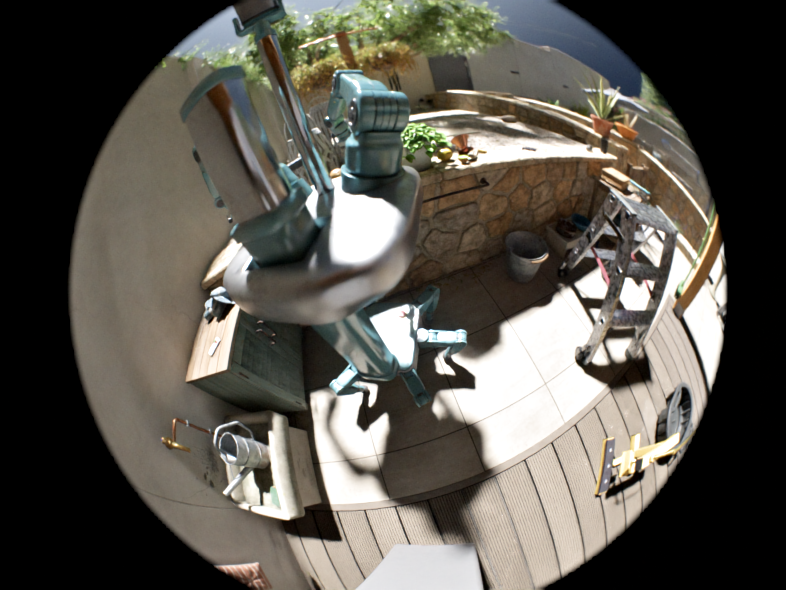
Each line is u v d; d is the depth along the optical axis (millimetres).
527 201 1158
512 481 569
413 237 356
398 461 776
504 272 1333
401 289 1408
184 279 755
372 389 1052
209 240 1037
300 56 1351
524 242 1236
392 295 1437
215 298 724
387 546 446
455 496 600
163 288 582
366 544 460
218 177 222
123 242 299
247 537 254
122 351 239
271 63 201
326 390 1096
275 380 851
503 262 1390
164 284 593
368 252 295
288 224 301
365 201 395
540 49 2265
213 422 620
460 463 707
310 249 329
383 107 301
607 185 896
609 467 334
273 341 916
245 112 172
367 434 894
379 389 1044
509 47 2541
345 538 488
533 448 641
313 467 792
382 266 297
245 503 402
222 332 697
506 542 329
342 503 645
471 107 2792
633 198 746
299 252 338
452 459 730
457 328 1168
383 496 660
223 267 882
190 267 820
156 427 271
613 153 959
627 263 474
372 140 355
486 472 642
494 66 3230
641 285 866
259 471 574
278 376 892
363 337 565
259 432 714
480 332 1115
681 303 466
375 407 983
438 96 3482
